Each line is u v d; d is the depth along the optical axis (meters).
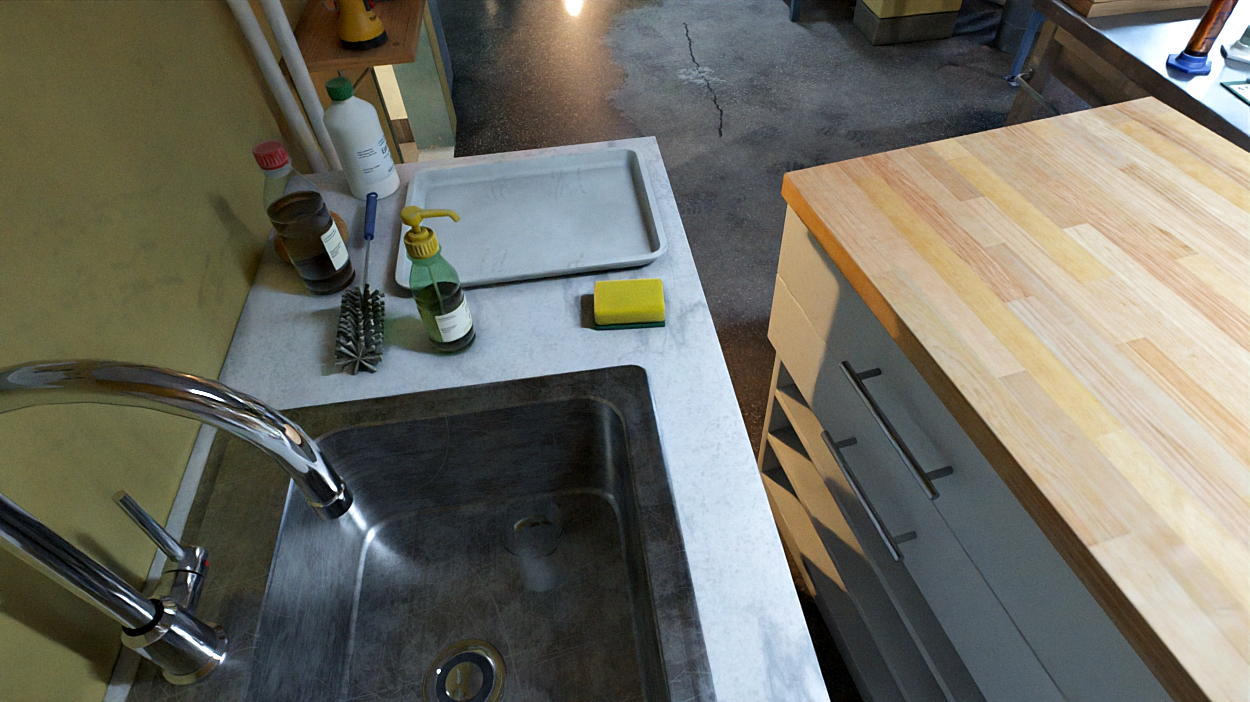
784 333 1.183
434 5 3.003
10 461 0.517
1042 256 0.860
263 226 0.992
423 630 0.774
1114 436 0.676
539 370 0.804
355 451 0.783
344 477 0.796
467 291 0.903
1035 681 0.736
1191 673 0.528
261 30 0.972
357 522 0.835
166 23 0.807
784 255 1.105
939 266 0.855
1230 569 0.582
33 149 0.579
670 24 3.602
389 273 0.934
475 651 0.756
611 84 3.179
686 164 2.704
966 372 0.739
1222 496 0.628
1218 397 0.703
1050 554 0.666
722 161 2.708
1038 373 0.734
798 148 2.749
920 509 0.883
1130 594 0.571
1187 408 0.695
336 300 0.901
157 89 0.772
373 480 0.822
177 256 0.769
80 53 0.653
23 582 0.515
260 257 0.970
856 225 0.917
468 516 0.869
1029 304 0.804
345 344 0.790
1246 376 0.719
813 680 0.563
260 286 0.927
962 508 0.791
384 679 0.740
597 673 0.735
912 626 1.037
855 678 1.385
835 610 1.363
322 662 0.706
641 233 0.966
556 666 0.742
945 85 3.044
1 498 0.411
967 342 0.768
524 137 2.893
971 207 0.933
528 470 0.851
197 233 0.816
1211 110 1.224
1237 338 0.755
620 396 0.770
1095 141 1.029
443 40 3.132
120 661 0.596
